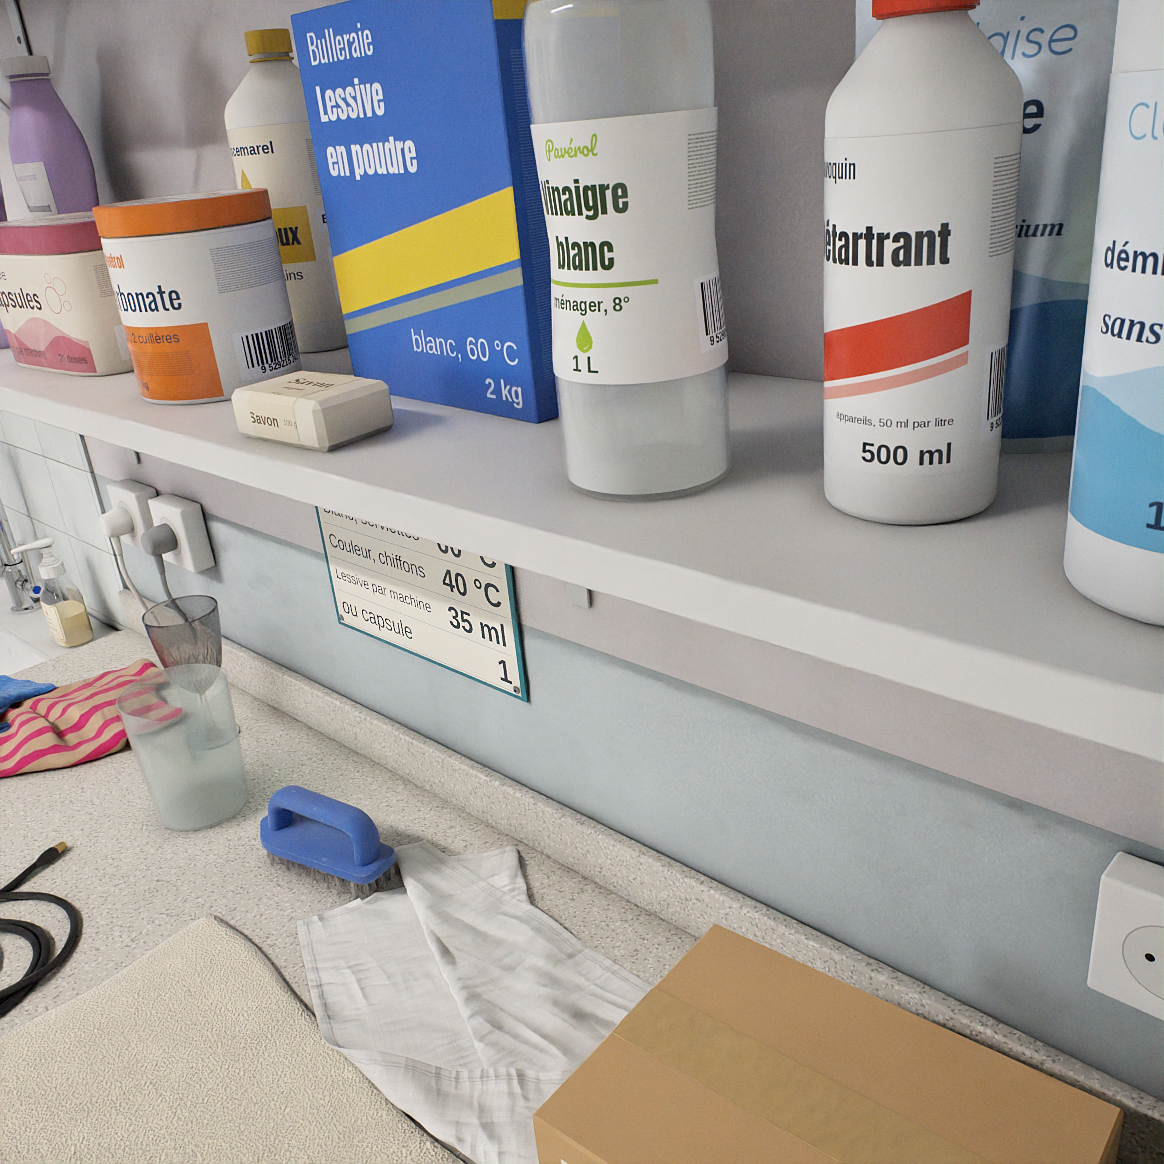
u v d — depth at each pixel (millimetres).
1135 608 336
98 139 1177
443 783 1119
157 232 697
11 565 1789
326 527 1123
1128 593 336
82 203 1122
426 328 664
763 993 668
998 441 427
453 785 1106
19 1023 893
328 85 650
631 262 441
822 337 644
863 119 377
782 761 792
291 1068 818
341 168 670
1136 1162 678
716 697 816
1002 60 376
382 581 1084
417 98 596
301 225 840
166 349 730
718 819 864
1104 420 328
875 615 360
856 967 791
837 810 771
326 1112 779
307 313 866
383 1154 742
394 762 1178
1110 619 343
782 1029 641
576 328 461
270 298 750
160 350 731
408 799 1139
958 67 365
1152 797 603
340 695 1239
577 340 463
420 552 1017
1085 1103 578
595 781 961
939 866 725
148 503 1396
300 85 818
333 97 651
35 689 1427
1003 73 370
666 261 443
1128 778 609
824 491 474
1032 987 707
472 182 587
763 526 442
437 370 670
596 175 428
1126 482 326
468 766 1078
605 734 927
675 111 420
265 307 746
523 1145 727
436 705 1106
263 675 1336
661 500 482
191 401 743
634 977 877
